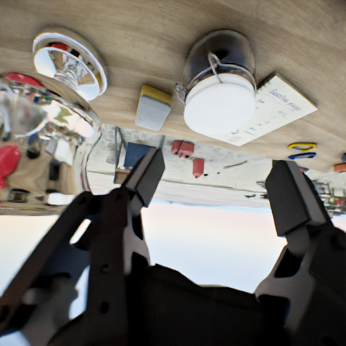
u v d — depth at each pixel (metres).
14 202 0.084
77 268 0.053
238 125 0.167
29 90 0.102
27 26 0.123
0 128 0.095
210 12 0.118
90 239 0.063
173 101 0.262
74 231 0.050
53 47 0.133
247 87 0.124
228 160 2.595
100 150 2.668
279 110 0.237
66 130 0.134
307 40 0.124
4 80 0.090
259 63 0.166
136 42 0.156
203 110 0.145
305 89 0.191
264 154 0.474
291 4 0.097
